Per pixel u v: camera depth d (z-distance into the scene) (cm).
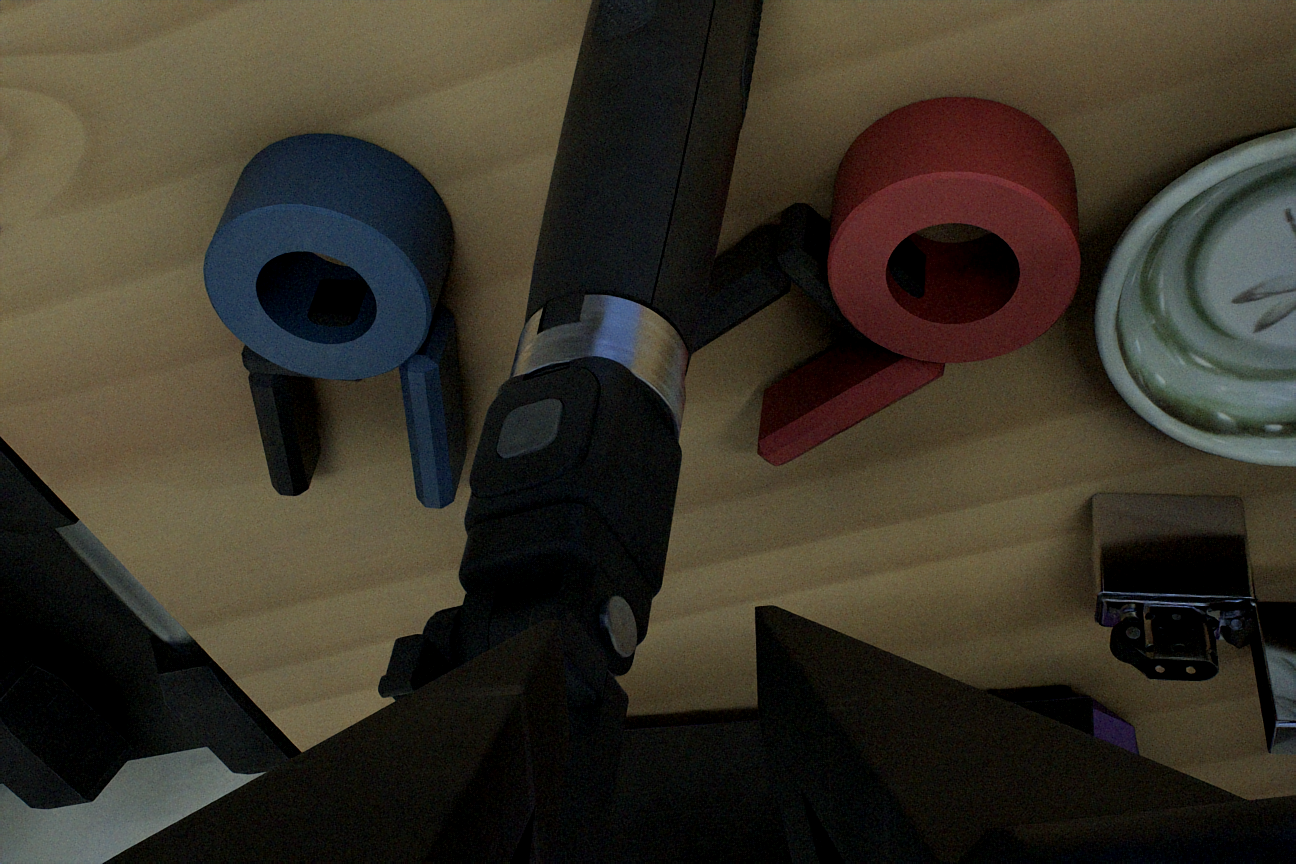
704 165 30.6
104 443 51.2
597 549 24.6
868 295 39.9
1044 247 38.3
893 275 40.2
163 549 54.4
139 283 46.5
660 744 54.7
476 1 39.1
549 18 39.1
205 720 79.8
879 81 39.2
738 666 54.8
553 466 25.1
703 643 54.3
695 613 53.3
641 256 28.5
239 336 43.4
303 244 41.0
